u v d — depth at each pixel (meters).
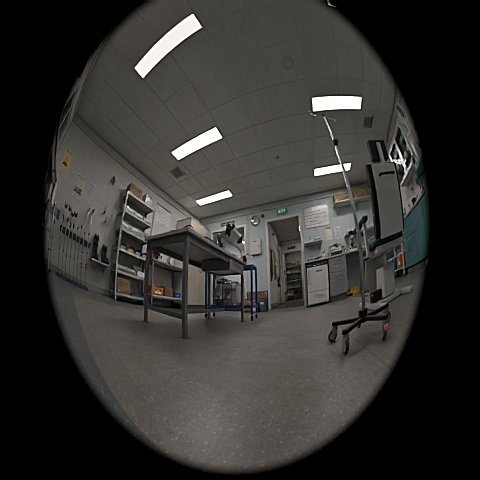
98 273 2.095
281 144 3.032
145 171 3.547
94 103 1.450
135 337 0.805
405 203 1.623
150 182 3.872
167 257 4.235
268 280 4.397
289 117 2.455
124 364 0.396
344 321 0.704
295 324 1.657
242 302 2.437
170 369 0.541
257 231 4.954
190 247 1.830
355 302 1.806
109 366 0.303
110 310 1.236
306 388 0.365
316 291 3.216
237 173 3.867
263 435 0.188
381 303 0.798
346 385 0.256
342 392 0.235
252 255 4.816
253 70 1.783
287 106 2.268
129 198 2.990
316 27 0.938
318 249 4.012
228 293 7.064
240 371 0.621
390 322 0.436
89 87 1.078
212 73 1.817
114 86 1.447
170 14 0.846
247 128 2.738
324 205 4.226
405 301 0.476
